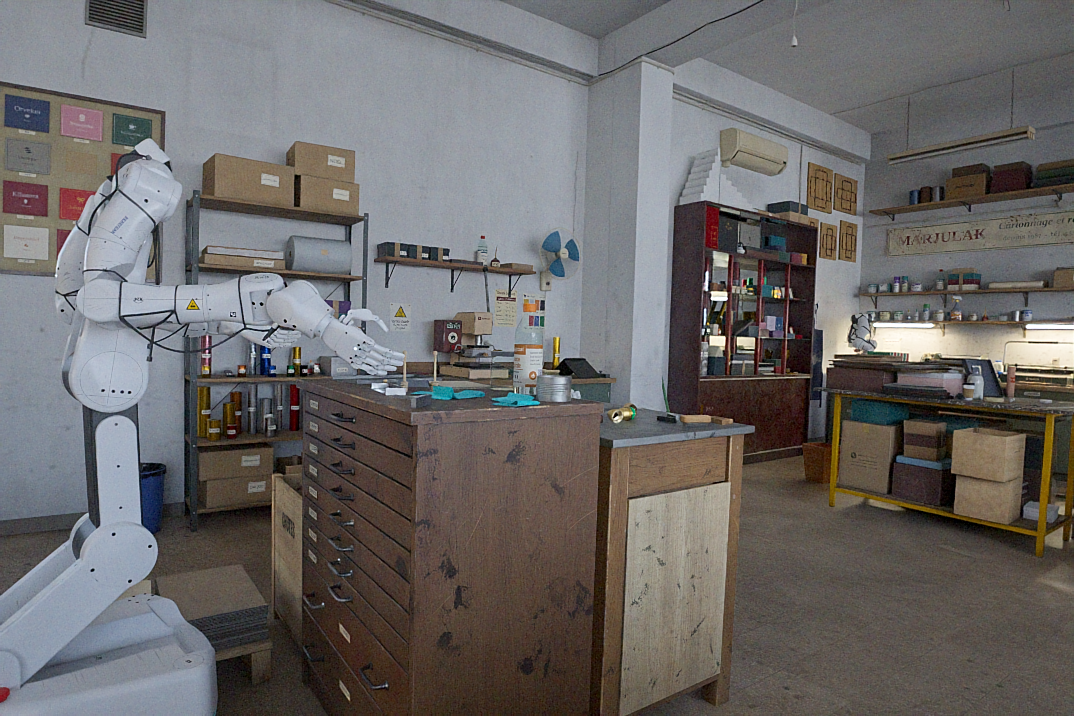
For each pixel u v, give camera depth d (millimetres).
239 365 3626
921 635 2452
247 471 3615
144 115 3491
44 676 1449
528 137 5031
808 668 2190
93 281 1195
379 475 1440
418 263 4365
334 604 1719
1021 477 3604
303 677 1993
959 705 1961
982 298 6458
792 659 2252
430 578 1304
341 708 1678
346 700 1643
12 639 1276
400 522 1342
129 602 1703
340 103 4146
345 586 1641
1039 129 5987
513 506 1417
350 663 1614
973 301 6528
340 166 3827
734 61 5563
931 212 6867
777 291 6035
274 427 3711
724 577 1913
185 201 3650
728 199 5548
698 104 5658
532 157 5064
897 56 5299
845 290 7352
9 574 2733
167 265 3615
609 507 1625
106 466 1418
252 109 3833
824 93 6188
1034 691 2040
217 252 3463
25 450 3265
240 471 3592
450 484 1320
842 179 7156
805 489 4920
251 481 3631
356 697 1579
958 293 6569
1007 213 6262
